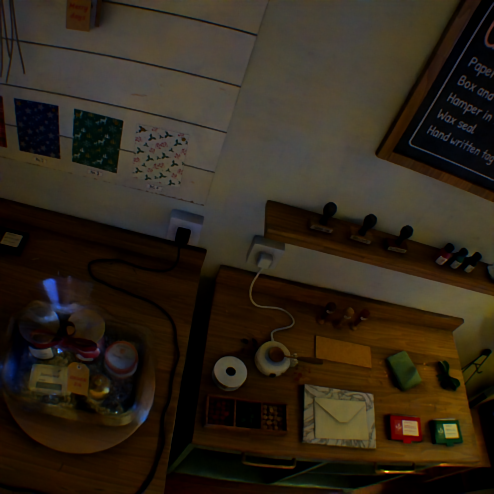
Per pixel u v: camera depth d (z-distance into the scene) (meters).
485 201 0.885
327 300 1.205
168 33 0.653
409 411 1.047
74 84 0.737
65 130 0.823
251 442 0.891
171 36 0.657
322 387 1.027
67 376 0.640
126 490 0.701
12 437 0.698
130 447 0.766
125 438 0.747
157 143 0.836
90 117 0.795
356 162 0.851
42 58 0.693
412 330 1.260
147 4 0.613
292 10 0.623
